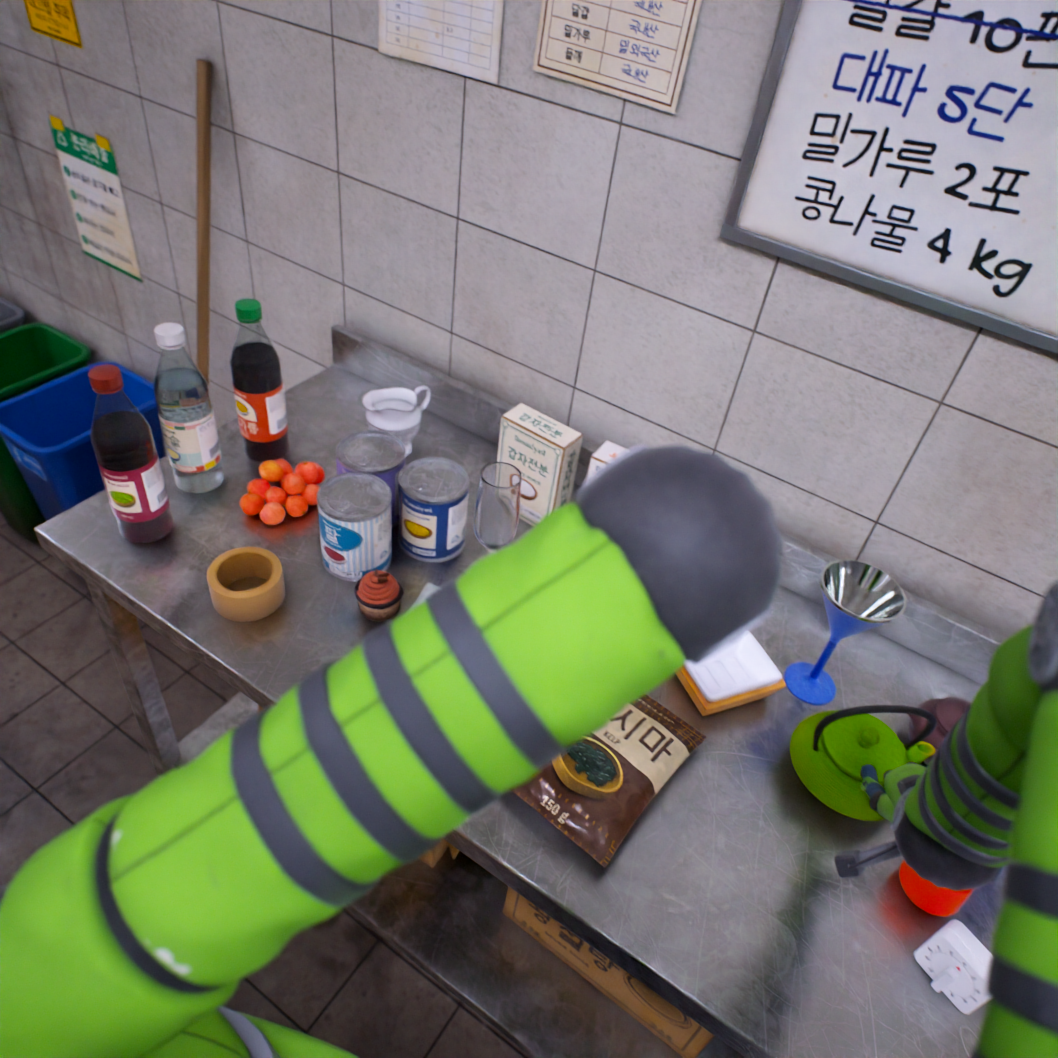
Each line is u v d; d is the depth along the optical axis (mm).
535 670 339
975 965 777
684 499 345
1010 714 408
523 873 862
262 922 341
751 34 905
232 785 344
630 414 1272
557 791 900
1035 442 962
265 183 1458
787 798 963
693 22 928
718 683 1052
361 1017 1493
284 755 345
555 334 1273
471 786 343
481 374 1406
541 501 1230
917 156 869
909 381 1006
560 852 884
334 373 1532
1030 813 311
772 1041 768
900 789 772
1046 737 316
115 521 1182
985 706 456
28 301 2207
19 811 1706
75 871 344
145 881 333
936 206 883
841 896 881
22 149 1837
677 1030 1260
